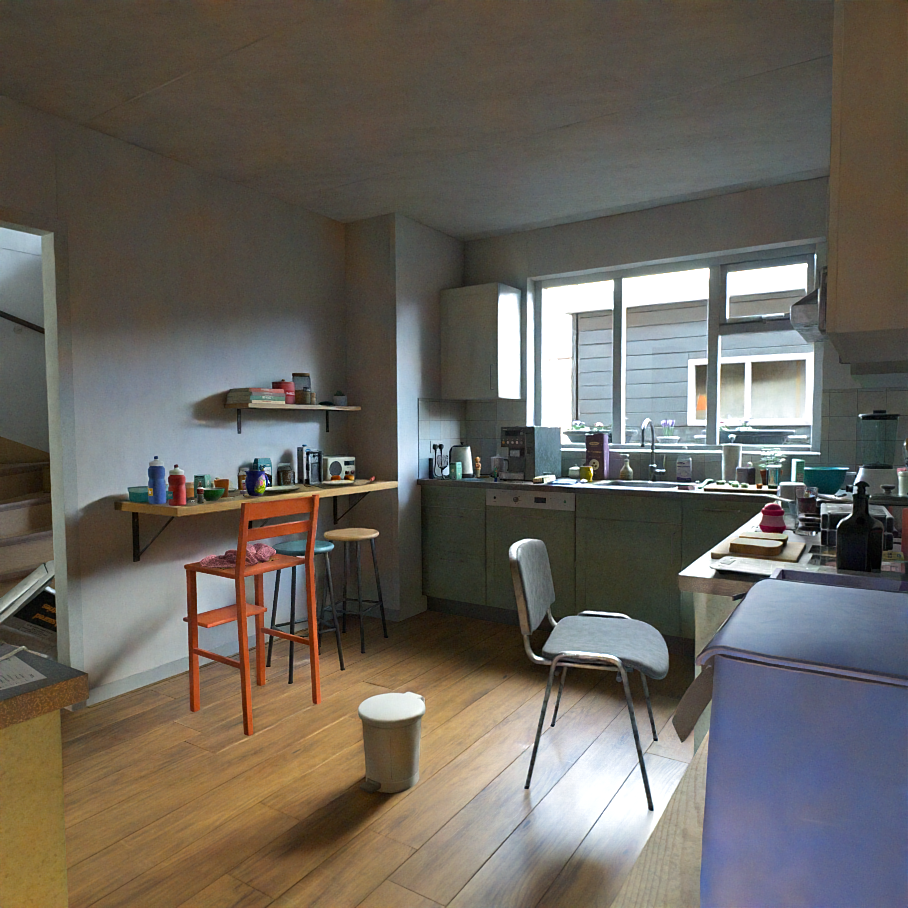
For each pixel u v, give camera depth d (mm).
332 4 2101
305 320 4092
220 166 3400
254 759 2519
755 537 1816
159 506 2901
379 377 4275
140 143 3119
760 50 2375
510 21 2196
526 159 3335
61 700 922
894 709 561
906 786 556
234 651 3684
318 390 4202
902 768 558
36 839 900
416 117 2874
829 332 1387
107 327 3046
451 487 4305
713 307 4043
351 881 1840
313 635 3004
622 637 2473
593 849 1972
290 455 4015
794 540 2001
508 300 4447
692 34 2275
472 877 1856
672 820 874
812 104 2779
